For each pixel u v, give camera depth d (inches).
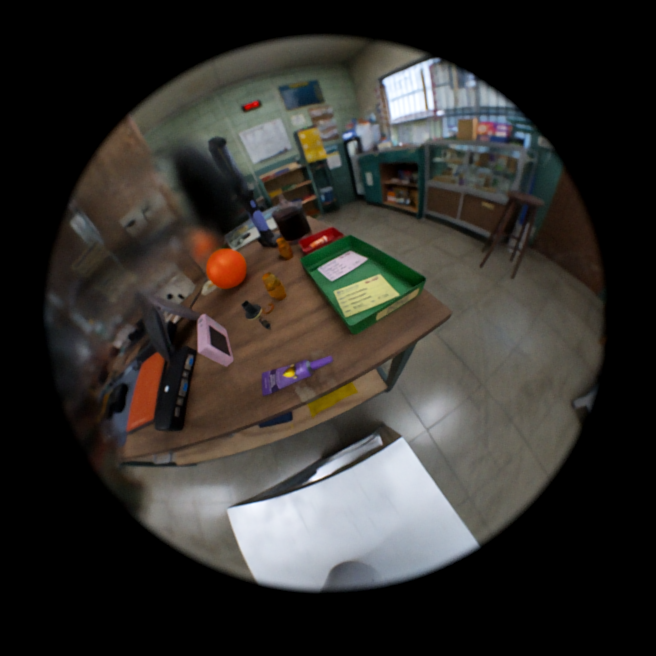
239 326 10.79
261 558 3.94
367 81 42.67
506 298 31.72
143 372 10.80
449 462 17.92
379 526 4.97
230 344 9.91
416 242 57.93
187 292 18.38
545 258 32.44
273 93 45.65
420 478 6.28
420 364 30.99
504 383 21.64
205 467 26.48
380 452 8.05
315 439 27.55
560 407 12.36
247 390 7.41
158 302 8.94
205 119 43.29
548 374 17.34
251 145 64.72
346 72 42.55
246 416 6.51
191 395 8.07
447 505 4.60
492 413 19.69
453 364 28.39
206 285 17.59
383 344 7.00
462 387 25.01
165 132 37.30
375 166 70.10
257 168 76.17
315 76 42.50
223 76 25.73
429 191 56.19
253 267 16.39
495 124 19.36
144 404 8.13
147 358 12.11
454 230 56.87
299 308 10.08
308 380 6.95
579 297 19.53
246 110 48.05
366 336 7.52
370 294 8.96
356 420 28.04
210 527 15.65
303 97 51.91
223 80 28.52
